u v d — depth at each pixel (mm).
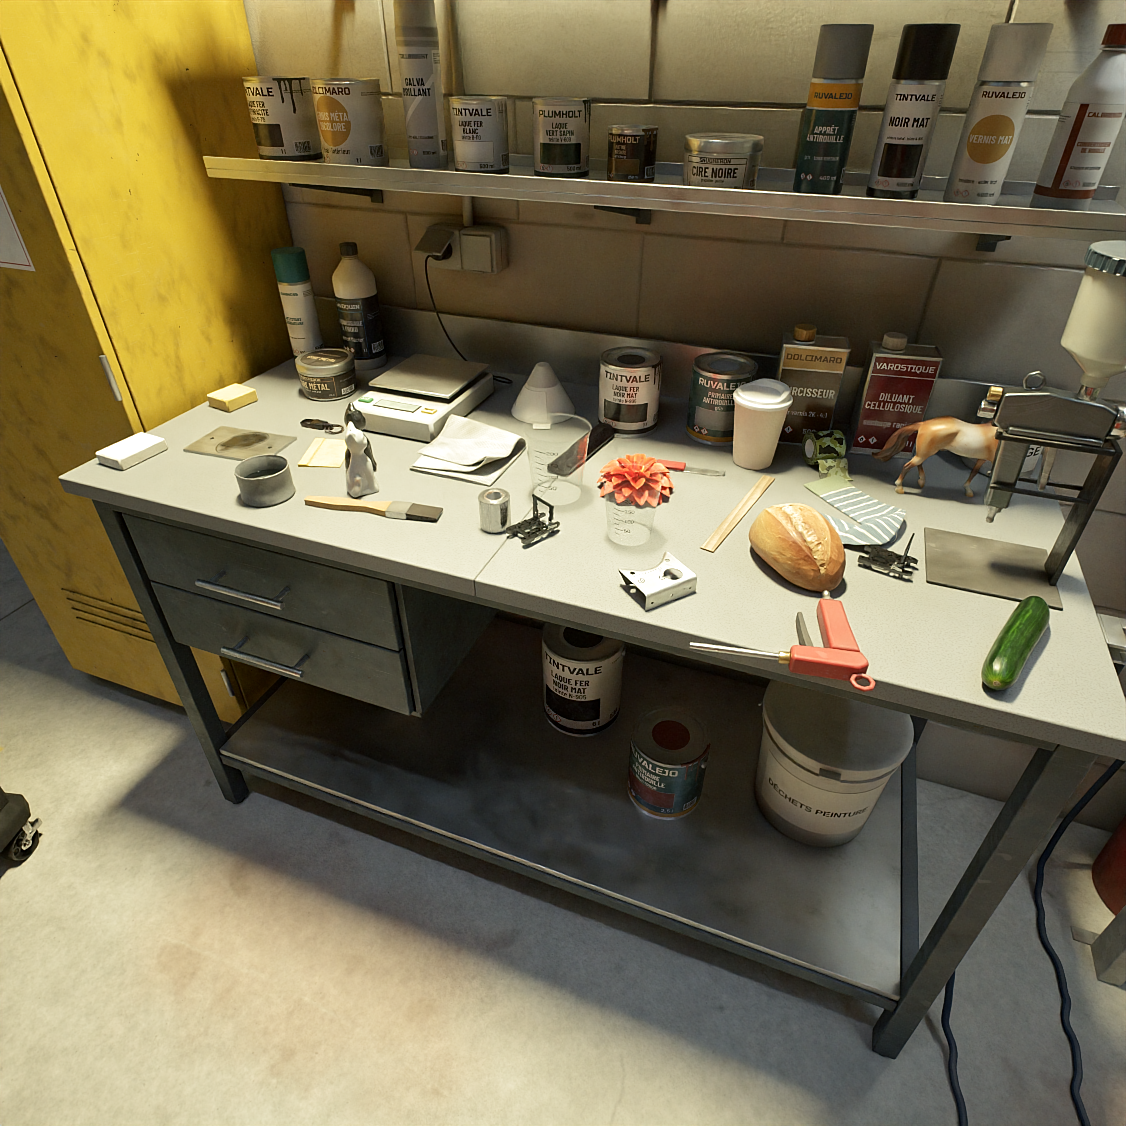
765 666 850
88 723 1908
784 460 1225
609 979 1390
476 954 1427
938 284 1182
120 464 1177
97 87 1122
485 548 1007
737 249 1263
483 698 1718
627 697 1722
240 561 1170
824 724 1317
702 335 1368
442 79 1285
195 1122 1203
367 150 1206
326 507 1090
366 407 1287
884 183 964
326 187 1319
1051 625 878
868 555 997
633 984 1383
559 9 1163
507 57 1228
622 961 1418
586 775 1538
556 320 1458
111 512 1220
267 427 1322
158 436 1289
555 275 1408
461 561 981
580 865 1369
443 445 1235
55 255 1144
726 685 1756
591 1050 1292
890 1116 1214
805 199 948
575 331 1438
